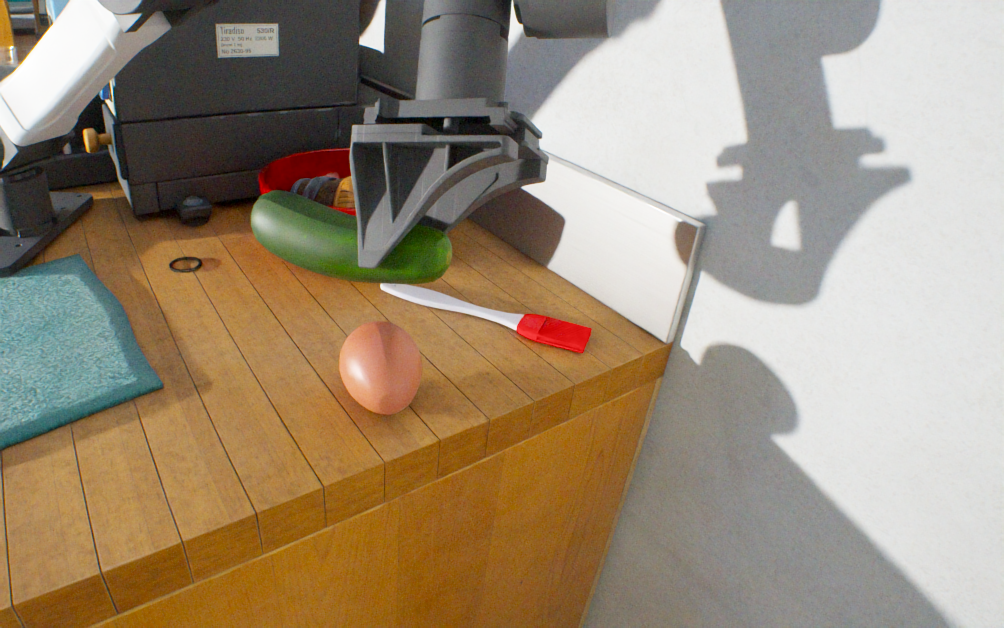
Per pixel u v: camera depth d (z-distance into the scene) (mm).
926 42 354
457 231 746
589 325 585
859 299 426
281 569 387
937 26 347
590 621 786
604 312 610
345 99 758
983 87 335
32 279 537
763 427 515
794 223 455
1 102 502
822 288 448
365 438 420
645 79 536
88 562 306
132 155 634
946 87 351
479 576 553
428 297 585
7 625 280
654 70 526
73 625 305
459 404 462
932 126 363
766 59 443
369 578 450
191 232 669
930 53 354
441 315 572
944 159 362
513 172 405
